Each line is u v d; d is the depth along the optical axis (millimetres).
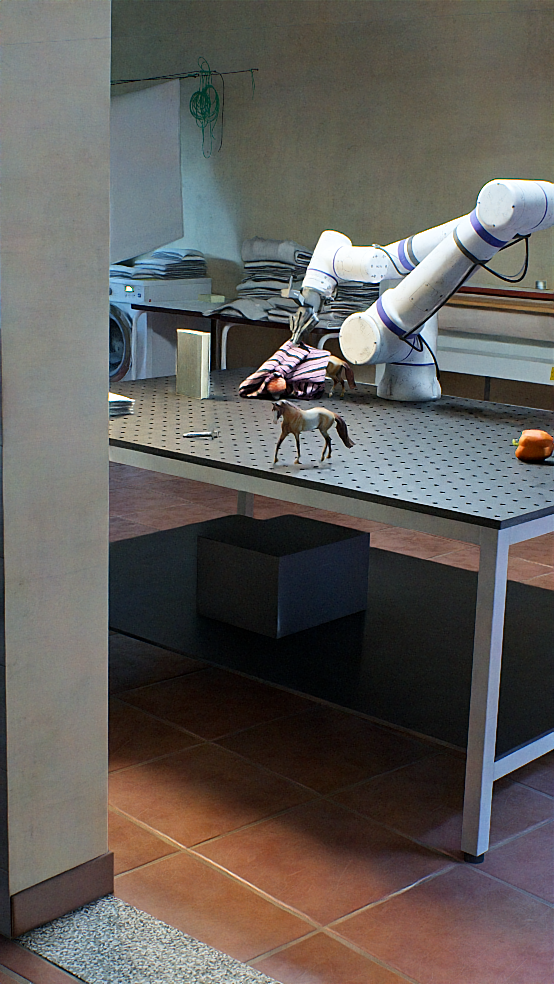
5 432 2427
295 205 7652
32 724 2585
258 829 3108
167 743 3567
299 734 3649
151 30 8183
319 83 7423
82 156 2455
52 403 2496
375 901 2813
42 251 2423
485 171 6829
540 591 4179
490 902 2817
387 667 3485
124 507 6089
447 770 3451
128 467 6927
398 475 3193
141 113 7604
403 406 4184
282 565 3644
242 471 3254
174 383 4514
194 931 2677
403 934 2687
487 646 2870
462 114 6868
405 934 2688
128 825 3109
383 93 7161
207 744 3567
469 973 2559
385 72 7134
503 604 2873
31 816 2620
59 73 2387
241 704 3846
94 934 2653
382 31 7110
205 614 3846
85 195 2475
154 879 2872
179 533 4736
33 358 2447
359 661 3523
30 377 2448
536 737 3074
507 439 3689
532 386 6827
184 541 4634
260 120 7730
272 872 2916
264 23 7613
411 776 3410
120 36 8360
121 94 7676
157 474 6783
